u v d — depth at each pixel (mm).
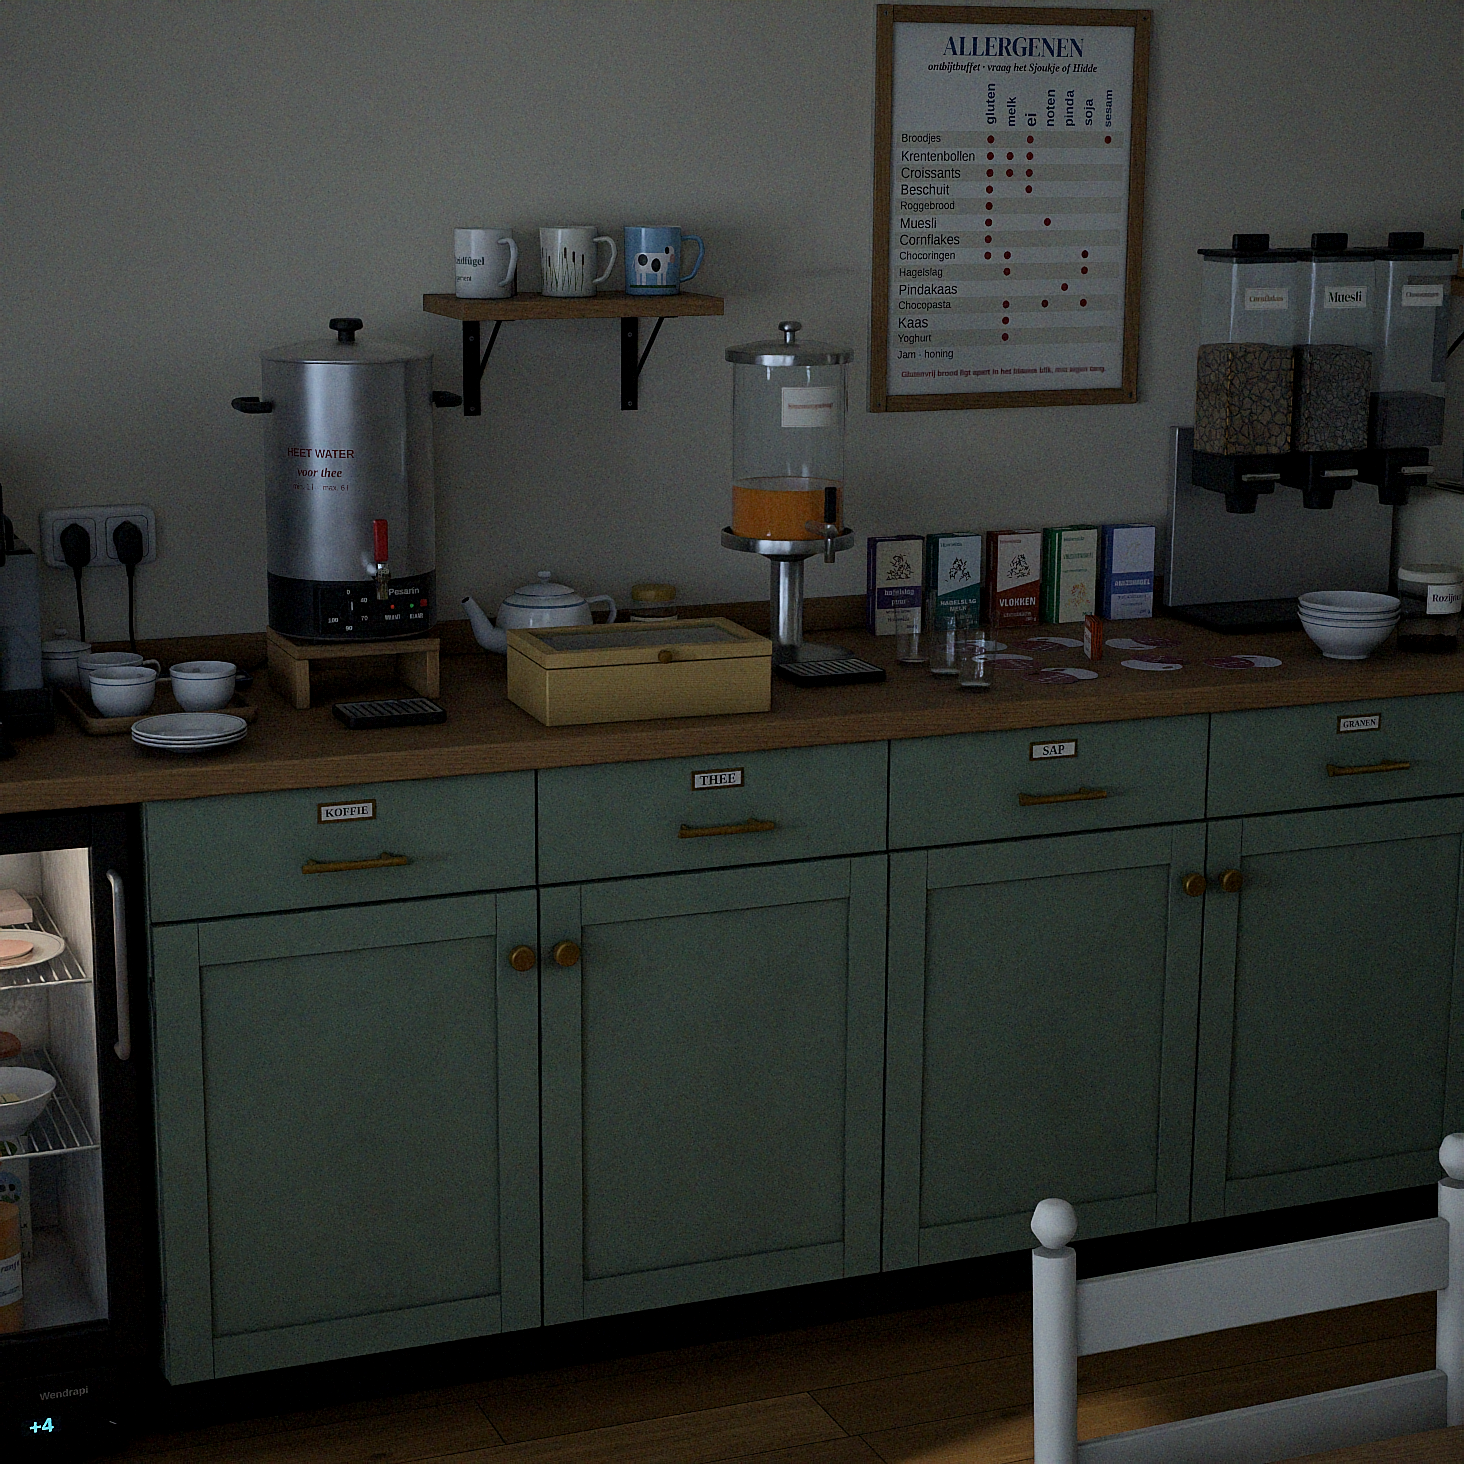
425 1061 3606
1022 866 3874
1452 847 4151
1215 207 4448
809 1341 3941
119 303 3841
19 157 3753
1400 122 4544
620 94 4046
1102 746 3890
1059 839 3887
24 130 3749
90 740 3541
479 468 4081
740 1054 3775
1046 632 4318
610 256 4090
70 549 3818
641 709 3674
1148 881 3963
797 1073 3814
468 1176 3661
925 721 3760
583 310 3878
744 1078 3785
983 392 4344
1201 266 4461
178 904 3441
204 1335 3562
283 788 3446
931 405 4312
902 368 4288
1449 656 4149
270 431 3698
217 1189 3535
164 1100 3479
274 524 3721
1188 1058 4043
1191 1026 4034
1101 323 4400
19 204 3766
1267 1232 4256
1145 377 4464
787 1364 3868
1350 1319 4025
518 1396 3767
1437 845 4140
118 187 3810
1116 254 4386
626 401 4135
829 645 4124
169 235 3848
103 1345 3542
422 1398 3759
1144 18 4311
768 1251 3854
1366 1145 4204
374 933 3538
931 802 3806
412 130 3944
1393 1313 4046
